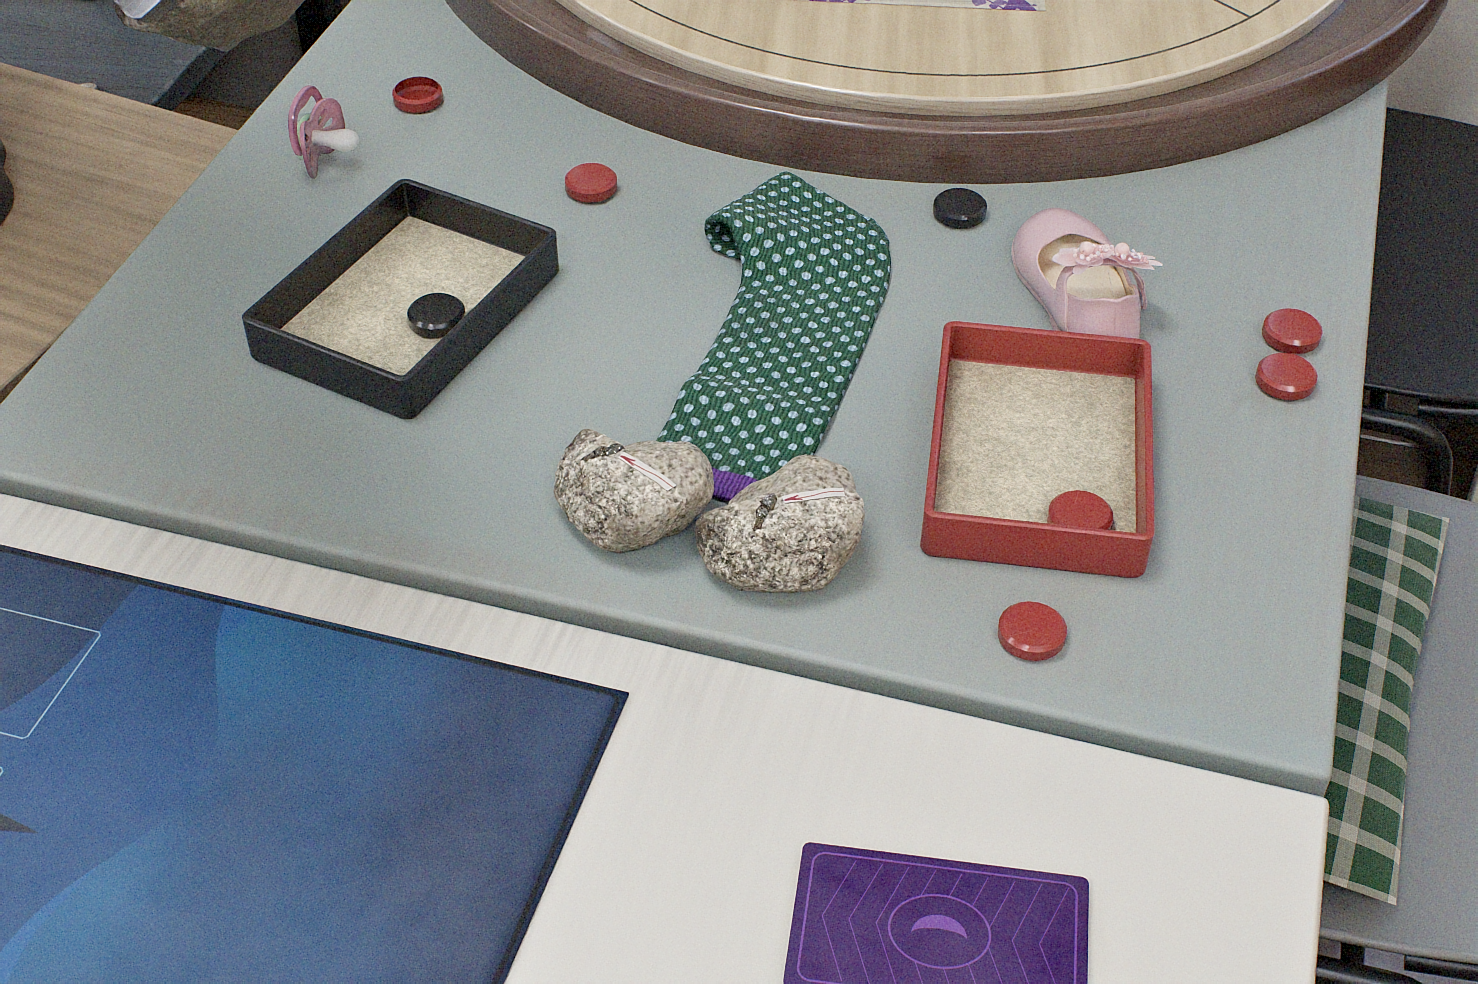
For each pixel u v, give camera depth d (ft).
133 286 3.477
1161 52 3.946
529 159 3.779
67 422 3.207
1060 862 2.573
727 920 2.504
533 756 2.691
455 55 4.061
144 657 2.822
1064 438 3.163
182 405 3.240
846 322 3.392
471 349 3.304
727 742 2.719
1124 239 3.596
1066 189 3.714
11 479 3.118
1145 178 3.742
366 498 3.077
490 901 2.516
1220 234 3.609
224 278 3.495
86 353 3.338
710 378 3.257
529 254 3.392
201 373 3.301
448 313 3.351
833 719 2.750
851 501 2.900
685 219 3.636
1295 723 2.750
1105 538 2.897
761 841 2.595
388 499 3.076
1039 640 2.822
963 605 2.914
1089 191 3.710
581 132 3.850
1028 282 3.459
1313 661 2.835
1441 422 6.411
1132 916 2.512
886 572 2.964
